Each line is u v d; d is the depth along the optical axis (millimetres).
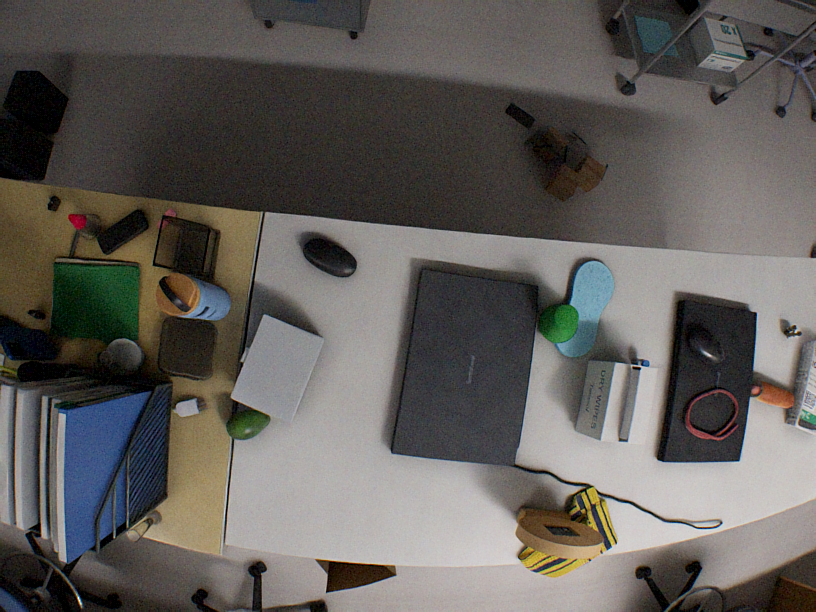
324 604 1374
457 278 916
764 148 2079
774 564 1344
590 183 1888
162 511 766
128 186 1919
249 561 1450
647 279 949
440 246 965
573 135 2052
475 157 2002
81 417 528
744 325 885
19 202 961
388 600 1411
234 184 1935
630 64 2197
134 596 1354
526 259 960
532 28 2237
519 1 2292
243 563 1446
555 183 1863
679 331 895
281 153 1984
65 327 869
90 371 805
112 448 603
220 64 2119
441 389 846
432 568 1460
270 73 2107
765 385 825
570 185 1862
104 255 931
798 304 927
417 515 789
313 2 1840
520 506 794
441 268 950
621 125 2079
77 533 466
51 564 1162
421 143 2015
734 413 814
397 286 937
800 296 934
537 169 1993
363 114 2051
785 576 1277
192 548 744
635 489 798
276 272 939
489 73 2139
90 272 907
